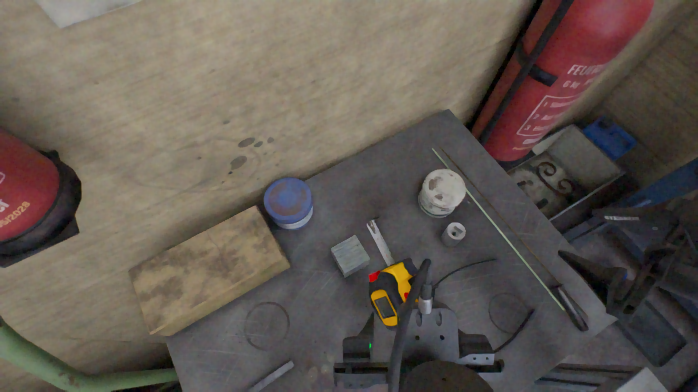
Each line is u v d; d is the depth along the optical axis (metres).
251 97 0.446
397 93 0.619
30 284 0.524
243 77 0.413
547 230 0.617
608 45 0.523
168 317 0.499
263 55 0.402
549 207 1.557
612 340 1.327
